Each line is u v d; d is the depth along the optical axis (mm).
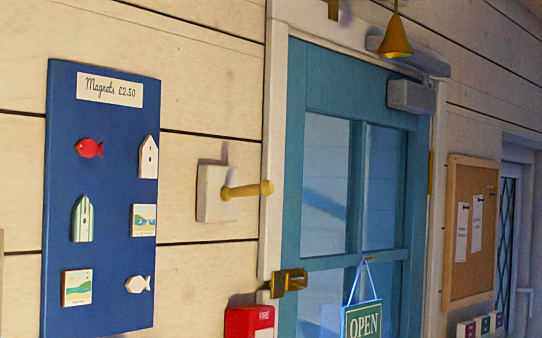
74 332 1237
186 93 1442
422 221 2364
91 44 1250
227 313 1562
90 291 1248
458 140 2588
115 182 1293
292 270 1759
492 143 2887
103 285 1282
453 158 2502
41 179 1184
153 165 1351
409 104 2114
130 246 1328
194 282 1487
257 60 1619
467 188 2635
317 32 1770
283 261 1735
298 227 1779
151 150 1345
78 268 1237
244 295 1621
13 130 1139
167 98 1401
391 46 1733
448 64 2312
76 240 1220
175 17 1421
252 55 1605
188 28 1438
